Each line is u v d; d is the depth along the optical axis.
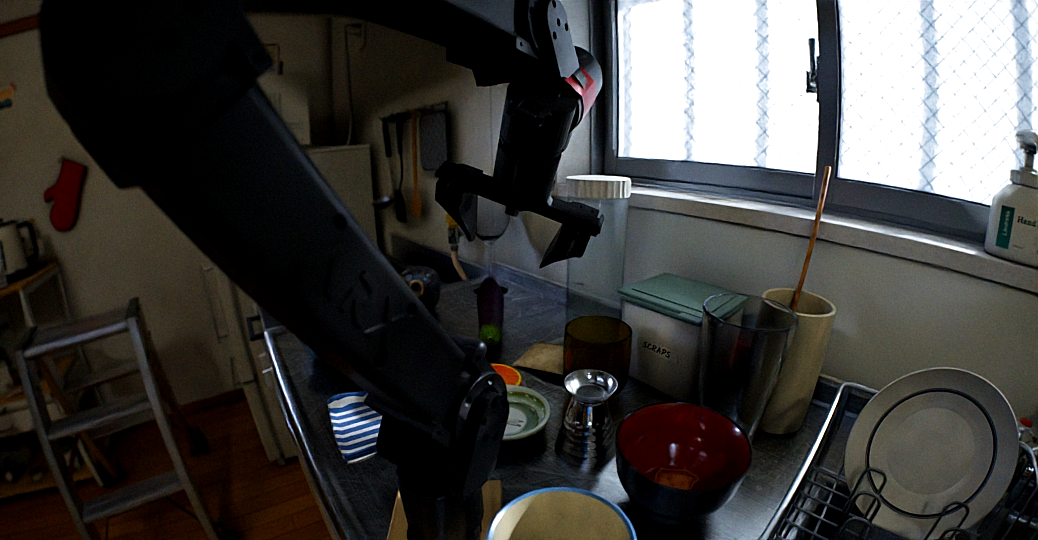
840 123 0.419
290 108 1.161
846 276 0.380
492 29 0.220
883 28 0.335
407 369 0.198
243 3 0.796
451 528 0.253
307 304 0.144
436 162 1.000
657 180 0.704
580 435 0.356
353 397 0.447
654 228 0.586
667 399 0.456
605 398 0.345
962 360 0.274
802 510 0.259
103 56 0.059
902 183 0.370
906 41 0.317
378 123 1.338
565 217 0.396
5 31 0.669
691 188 0.626
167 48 0.078
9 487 0.734
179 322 1.528
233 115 0.107
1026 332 0.210
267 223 0.125
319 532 1.101
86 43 0.054
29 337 0.667
